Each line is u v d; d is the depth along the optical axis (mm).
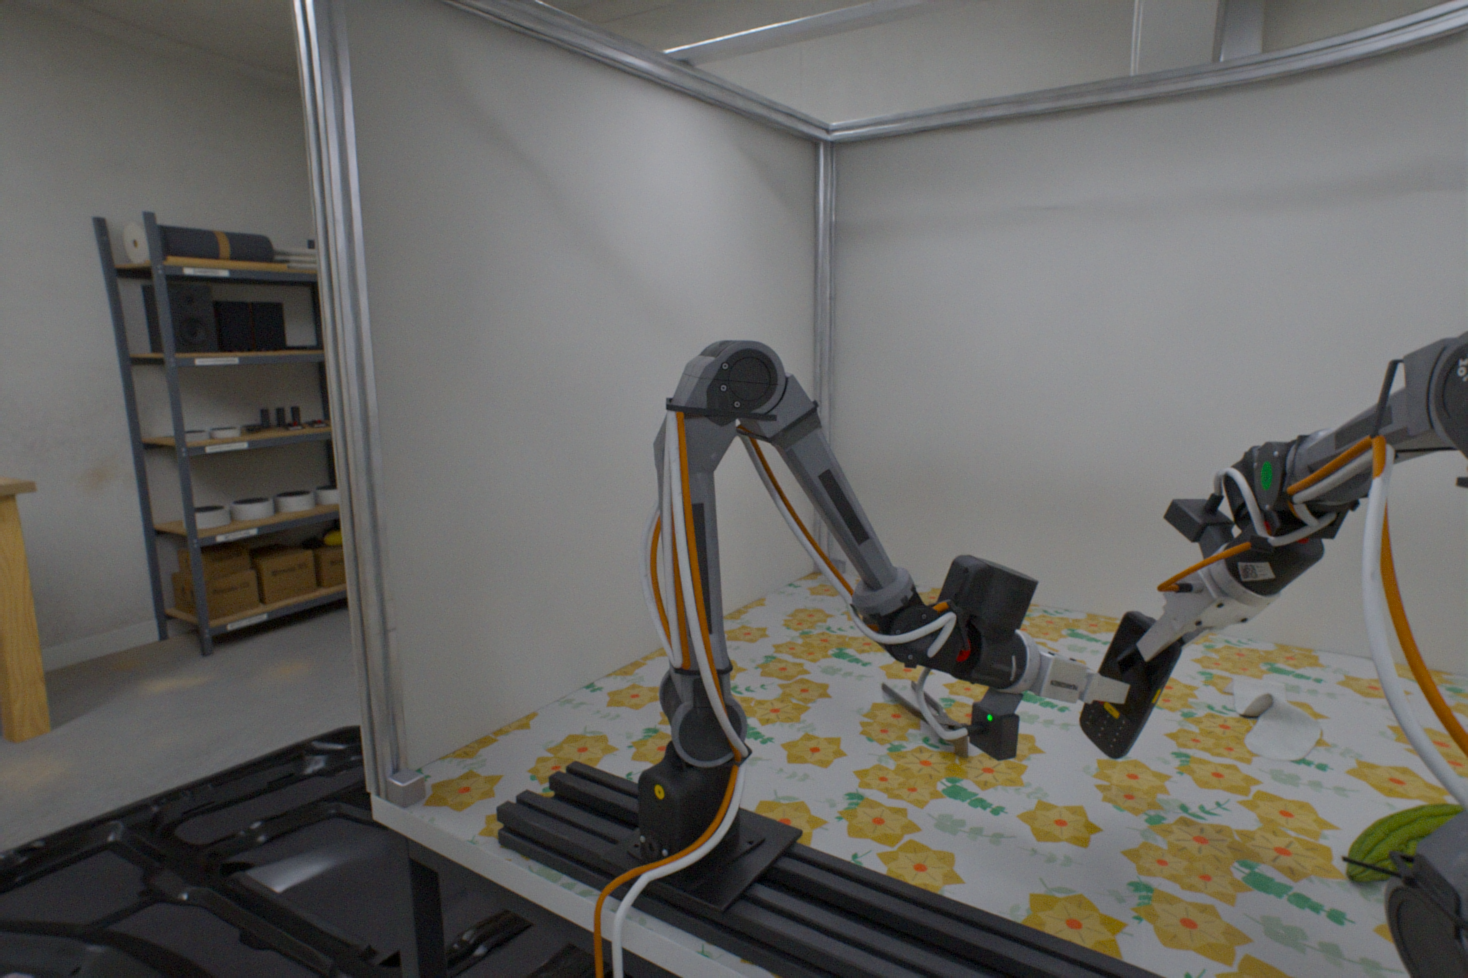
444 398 944
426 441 929
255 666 3417
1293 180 1213
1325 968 659
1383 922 712
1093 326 1390
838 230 1613
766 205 1460
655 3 3075
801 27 1079
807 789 906
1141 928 690
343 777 2474
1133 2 2308
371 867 2109
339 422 833
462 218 944
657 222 1222
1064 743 1003
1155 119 1296
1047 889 740
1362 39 1141
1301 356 1239
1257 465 689
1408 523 1201
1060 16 2405
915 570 1630
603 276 1138
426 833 858
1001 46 2499
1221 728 1034
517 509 1046
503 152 983
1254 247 1251
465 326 959
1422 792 902
